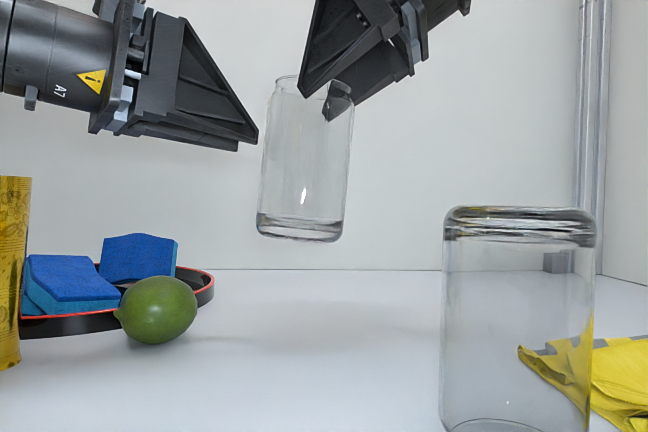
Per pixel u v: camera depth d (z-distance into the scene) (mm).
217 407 300
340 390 330
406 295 660
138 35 298
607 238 868
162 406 300
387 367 376
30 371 354
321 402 310
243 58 854
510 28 892
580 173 897
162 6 839
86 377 345
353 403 309
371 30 332
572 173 912
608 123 871
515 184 904
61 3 825
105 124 337
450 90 887
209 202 858
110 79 282
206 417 286
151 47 298
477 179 897
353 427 277
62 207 838
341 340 446
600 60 873
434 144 888
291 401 311
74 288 476
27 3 274
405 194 887
